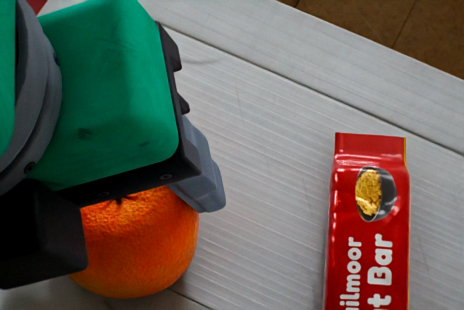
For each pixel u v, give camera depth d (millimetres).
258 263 442
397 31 1397
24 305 432
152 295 435
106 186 325
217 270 440
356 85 482
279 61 487
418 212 454
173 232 403
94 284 406
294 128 471
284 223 450
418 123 474
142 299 434
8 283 326
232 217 451
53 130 295
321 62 487
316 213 453
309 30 495
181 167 323
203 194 390
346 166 442
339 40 493
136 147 298
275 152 466
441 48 1387
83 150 296
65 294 434
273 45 491
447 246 446
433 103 478
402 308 413
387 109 477
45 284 436
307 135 470
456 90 482
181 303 433
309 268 441
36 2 947
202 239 447
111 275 399
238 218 451
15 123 271
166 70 326
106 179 320
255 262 442
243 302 434
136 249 397
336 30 496
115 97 295
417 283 439
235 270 440
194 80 482
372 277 418
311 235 448
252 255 444
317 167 463
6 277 319
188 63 486
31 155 290
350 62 488
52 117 293
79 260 322
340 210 432
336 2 1417
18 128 273
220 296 435
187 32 494
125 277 400
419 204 455
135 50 300
